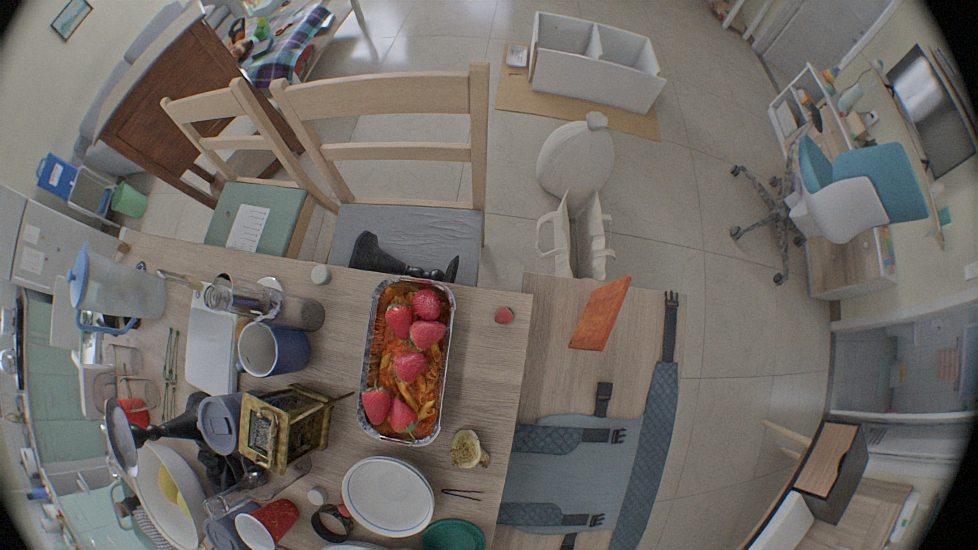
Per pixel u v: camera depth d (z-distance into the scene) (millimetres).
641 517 581
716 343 1107
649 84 1160
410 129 1377
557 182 1142
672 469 990
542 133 1352
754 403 1022
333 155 626
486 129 528
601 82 1245
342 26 1639
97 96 808
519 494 621
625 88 1237
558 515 597
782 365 1049
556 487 622
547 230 1244
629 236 1229
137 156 624
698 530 883
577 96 1383
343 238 778
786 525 444
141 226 1359
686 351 1109
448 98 464
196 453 387
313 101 465
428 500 344
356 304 451
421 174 1317
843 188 536
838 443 444
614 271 1198
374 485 368
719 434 1007
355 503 335
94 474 630
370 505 350
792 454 815
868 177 394
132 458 194
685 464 990
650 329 707
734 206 1253
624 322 714
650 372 683
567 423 659
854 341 1008
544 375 694
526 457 644
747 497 891
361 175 1329
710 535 862
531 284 743
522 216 1260
